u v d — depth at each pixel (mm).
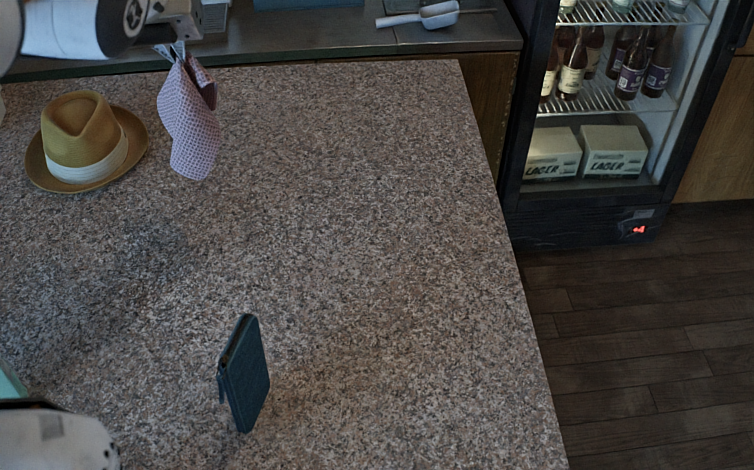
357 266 1185
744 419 1915
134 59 1654
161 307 1127
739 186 2370
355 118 1462
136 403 1006
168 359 1059
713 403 1955
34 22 643
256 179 1335
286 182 1328
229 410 999
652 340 2114
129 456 948
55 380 1030
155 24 825
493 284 1157
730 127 2151
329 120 1458
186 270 1180
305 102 1502
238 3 1834
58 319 1109
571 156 2141
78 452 542
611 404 1964
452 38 1703
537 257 2352
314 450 957
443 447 959
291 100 1507
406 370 1045
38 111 1498
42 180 1335
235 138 1420
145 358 1060
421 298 1138
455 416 992
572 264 2329
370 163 1364
